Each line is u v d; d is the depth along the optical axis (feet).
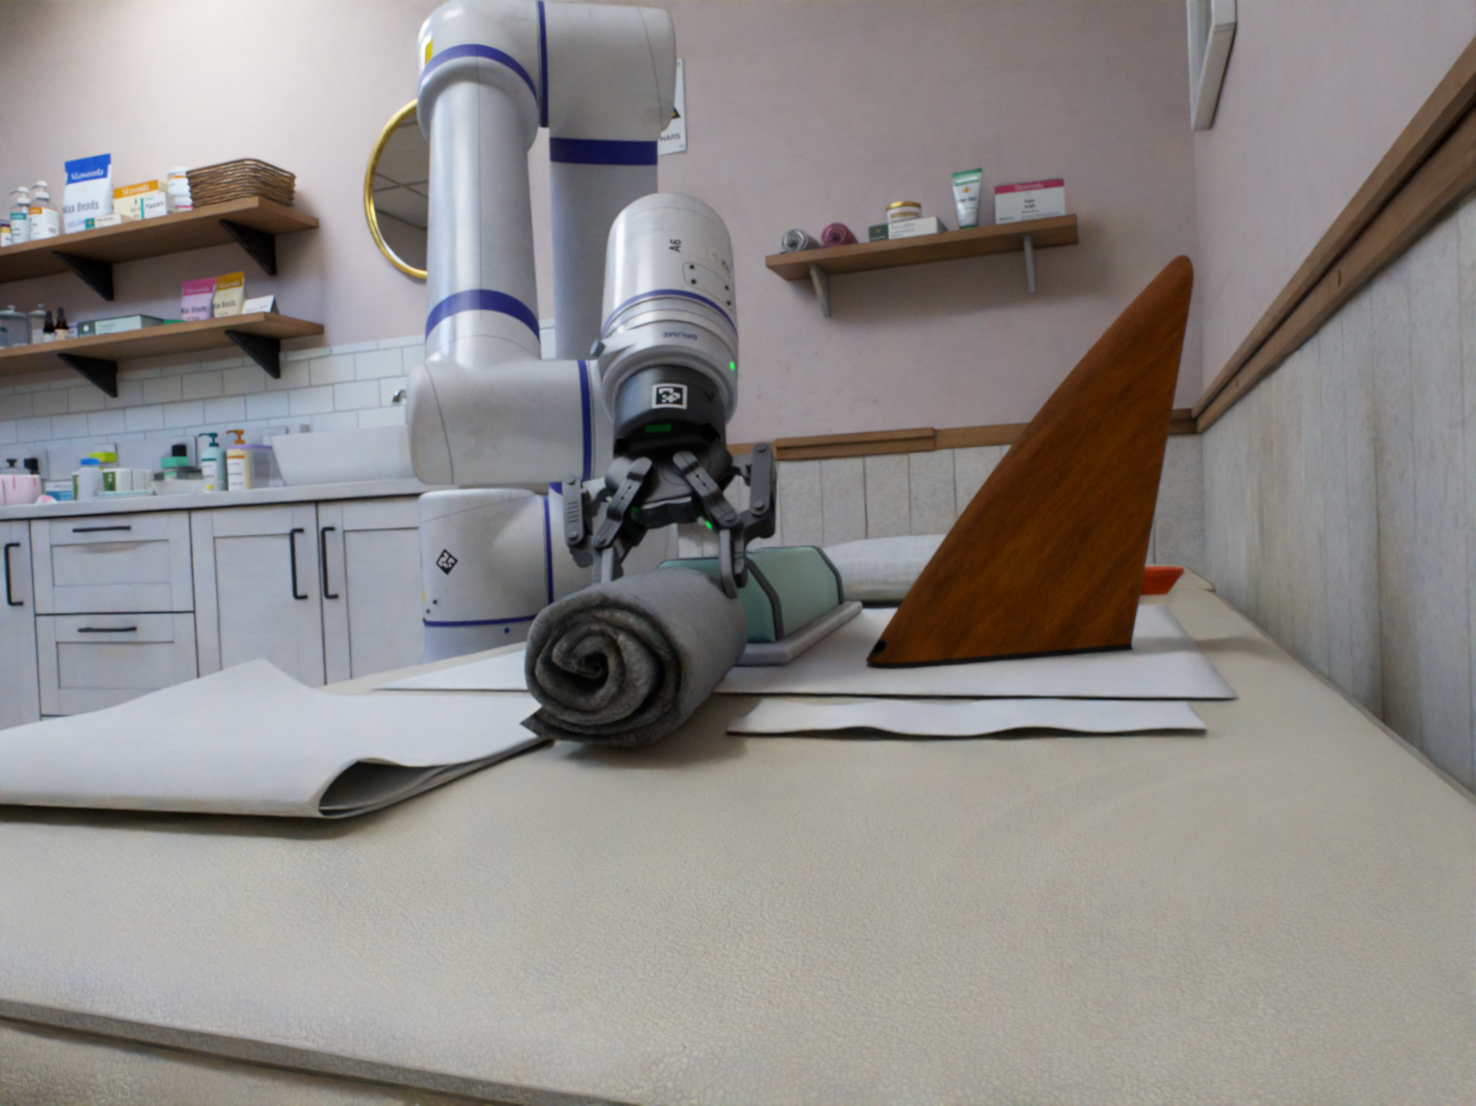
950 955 0.718
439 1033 0.666
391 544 6.881
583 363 2.753
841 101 7.386
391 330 8.772
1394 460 2.163
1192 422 6.635
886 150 7.289
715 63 7.700
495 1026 0.663
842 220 7.414
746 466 2.116
